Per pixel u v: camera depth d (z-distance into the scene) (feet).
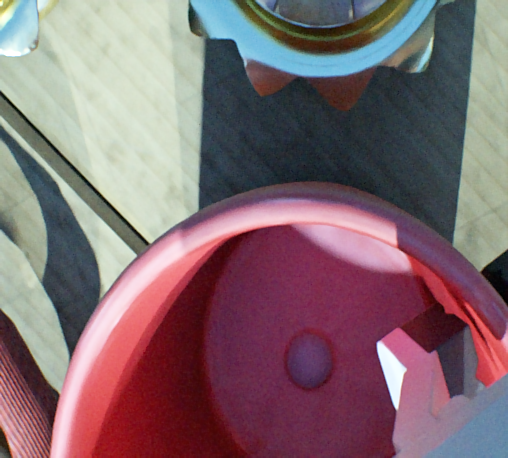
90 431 0.546
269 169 0.786
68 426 0.512
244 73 0.772
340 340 0.778
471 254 0.779
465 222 0.774
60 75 0.792
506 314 0.465
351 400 0.790
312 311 0.777
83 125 0.798
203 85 0.778
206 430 0.784
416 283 0.763
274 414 0.801
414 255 0.467
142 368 0.633
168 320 0.672
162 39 0.775
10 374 0.723
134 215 0.809
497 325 0.465
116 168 0.802
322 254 0.769
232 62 0.771
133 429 0.633
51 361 0.848
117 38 0.779
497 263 0.544
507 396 0.370
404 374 0.489
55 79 0.793
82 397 0.513
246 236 0.774
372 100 0.763
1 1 0.641
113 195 0.808
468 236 0.776
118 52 0.782
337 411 0.793
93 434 0.553
